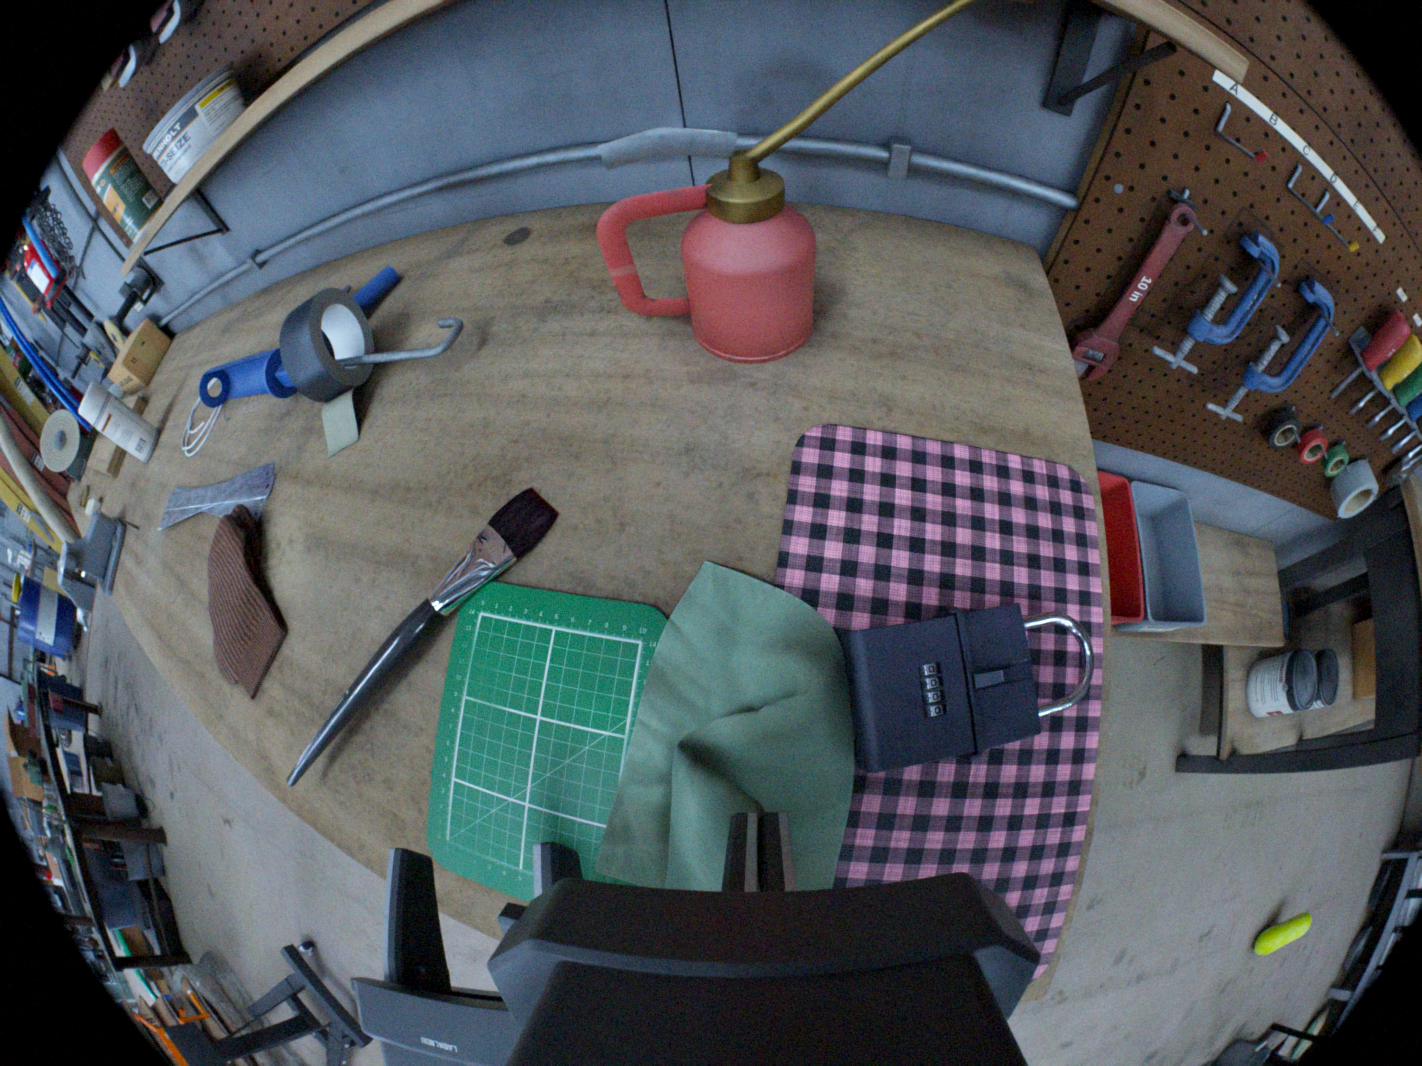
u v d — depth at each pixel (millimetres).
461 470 291
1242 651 794
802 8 196
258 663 242
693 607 246
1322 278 164
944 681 203
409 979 92
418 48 201
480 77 248
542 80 262
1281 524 597
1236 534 688
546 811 213
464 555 259
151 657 253
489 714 232
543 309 340
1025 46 174
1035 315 313
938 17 118
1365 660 593
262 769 218
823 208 368
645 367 309
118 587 295
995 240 348
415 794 217
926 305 318
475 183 367
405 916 111
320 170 303
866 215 362
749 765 213
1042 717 214
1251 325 276
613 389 304
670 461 282
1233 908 632
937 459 271
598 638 245
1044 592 238
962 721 196
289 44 118
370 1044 623
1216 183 177
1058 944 162
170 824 859
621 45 235
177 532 309
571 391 307
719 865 165
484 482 286
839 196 361
